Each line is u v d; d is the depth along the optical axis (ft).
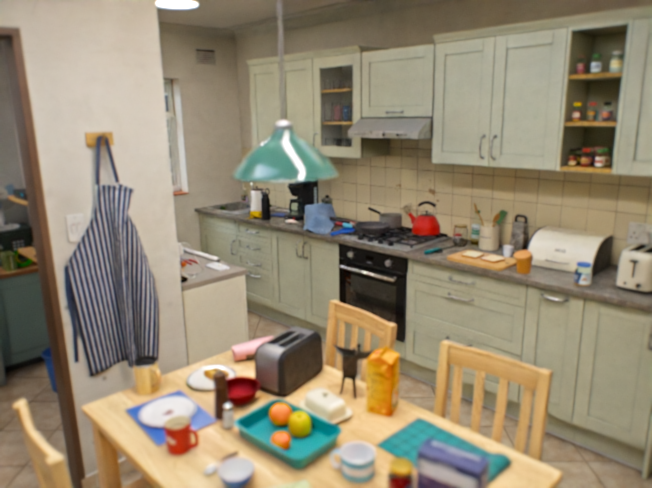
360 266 12.204
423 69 11.051
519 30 9.459
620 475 8.715
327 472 5.154
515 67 9.670
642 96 8.325
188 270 10.191
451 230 12.499
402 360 12.191
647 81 8.240
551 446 9.495
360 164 14.154
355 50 12.184
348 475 5.001
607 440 9.138
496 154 10.211
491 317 10.110
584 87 9.607
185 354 9.465
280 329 14.853
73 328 7.976
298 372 6.660
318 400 6.078
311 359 6.877
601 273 9.534
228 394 6.569
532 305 9.442
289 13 14.034
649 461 8.557
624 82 8.444
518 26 9.412
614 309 8.459
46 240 7.517
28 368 12.824
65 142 7.505
